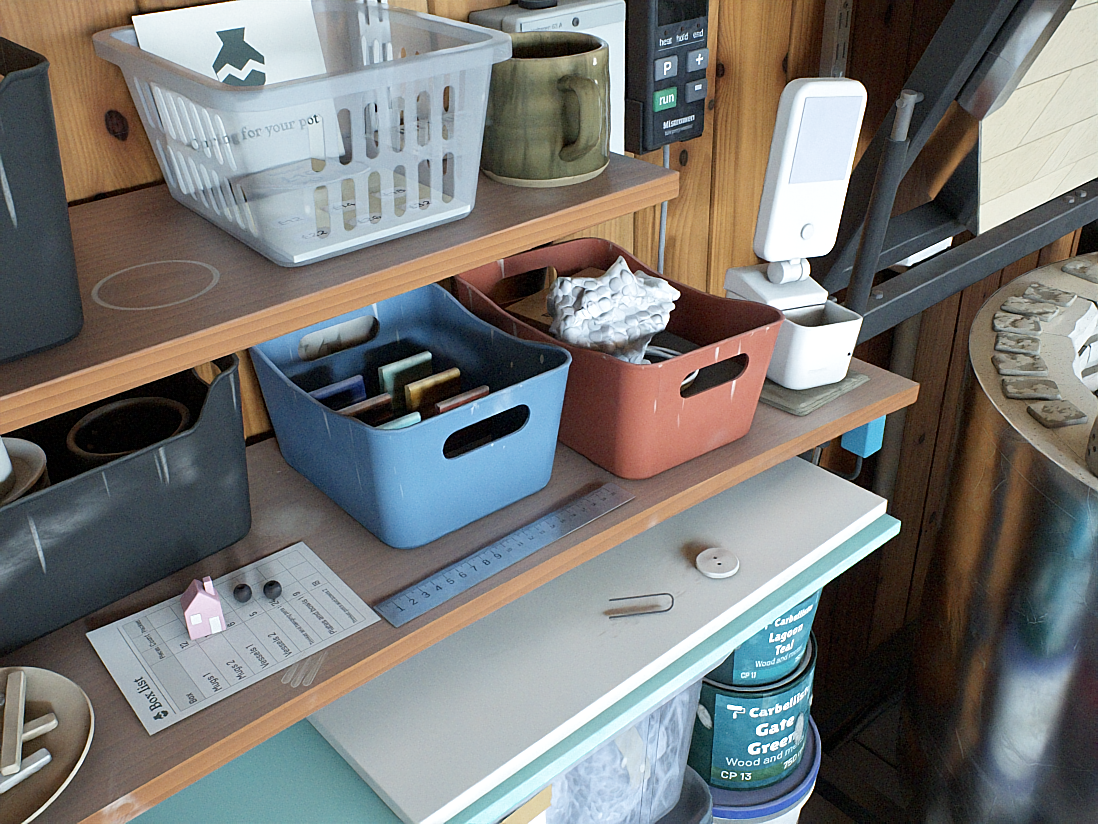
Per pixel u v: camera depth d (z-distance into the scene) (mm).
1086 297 1372
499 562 728
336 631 672
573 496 800
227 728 607
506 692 704
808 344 929
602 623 757
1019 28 929
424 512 727
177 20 685
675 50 983
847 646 1809
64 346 529
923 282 1354
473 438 821
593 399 804
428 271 619
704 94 1025
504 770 654
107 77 708
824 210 951
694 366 787
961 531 1258
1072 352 1248
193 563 731
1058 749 1144
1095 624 1057
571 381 818
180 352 536
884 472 1603
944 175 1196
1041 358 1221
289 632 672
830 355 950
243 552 744
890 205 1024
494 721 682
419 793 636
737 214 1192
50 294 511
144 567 704
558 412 774
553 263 976
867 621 1825
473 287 881
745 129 1148
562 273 986
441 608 689
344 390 821
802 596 806
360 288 593
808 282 993
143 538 693
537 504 790
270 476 825
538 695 700
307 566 729
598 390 795
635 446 797
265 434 891
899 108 976
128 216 686
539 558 734
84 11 684
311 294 575
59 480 756
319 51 744
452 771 649
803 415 922
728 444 872
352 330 886
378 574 720
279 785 660
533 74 670
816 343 933
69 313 524
